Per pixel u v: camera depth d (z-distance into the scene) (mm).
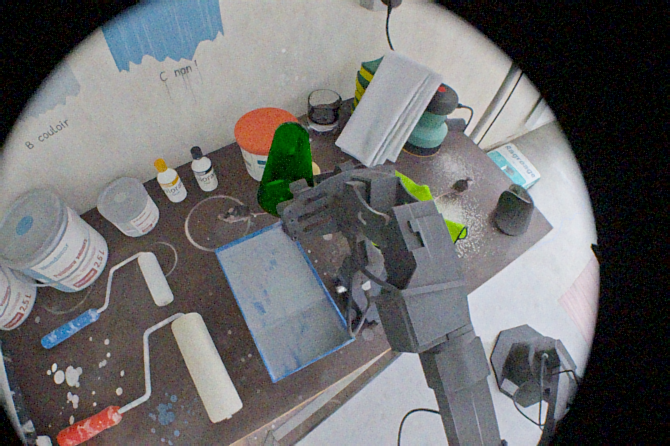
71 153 478
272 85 589
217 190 612
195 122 574
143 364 476
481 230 566
